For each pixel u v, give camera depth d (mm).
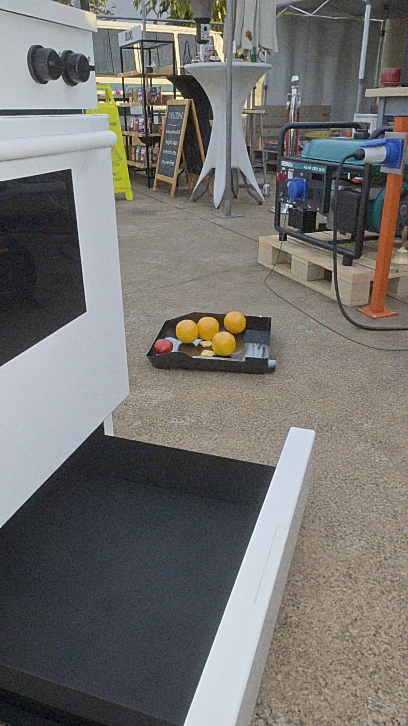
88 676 761
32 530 1024
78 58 851
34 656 789
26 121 762
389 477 1237
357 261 2418
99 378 1068
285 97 7324
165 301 2365
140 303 2341
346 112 7861
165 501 1099
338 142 2388
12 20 743
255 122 7105
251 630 687
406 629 877
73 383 976
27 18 771
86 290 977
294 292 2477
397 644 852
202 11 6358
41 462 911
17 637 817
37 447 894
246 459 1301
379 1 7336
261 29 5184
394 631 873
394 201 2025
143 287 2550
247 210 4460
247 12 5098
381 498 1170
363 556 1019
